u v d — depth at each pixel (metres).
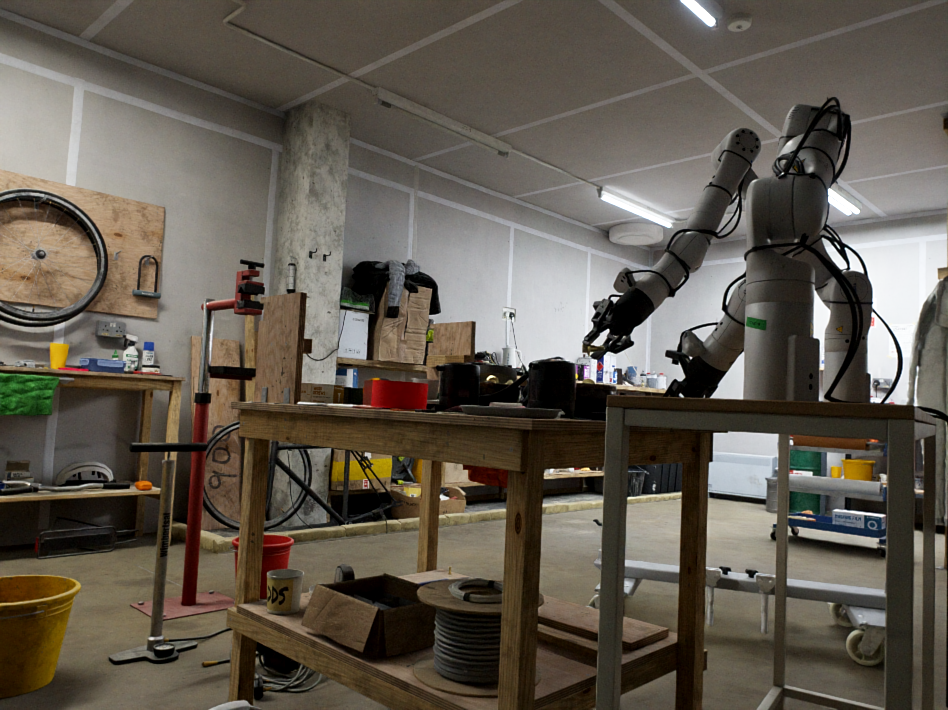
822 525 4.769
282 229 4.769
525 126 4.899
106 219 4.029
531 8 3.456
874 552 4.683
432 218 5.830
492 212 6.347
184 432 4.354
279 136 4.834
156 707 1.880
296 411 1.653
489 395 1.766
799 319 1.002
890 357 6.496
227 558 3.635
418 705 1.322
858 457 6.617
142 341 4.180
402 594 1.708
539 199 6.586
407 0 3.438
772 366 1.004
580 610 1.823
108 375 3.619
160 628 2.262
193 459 2.803
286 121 4.838
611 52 3.841
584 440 1.350
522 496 1.216
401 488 5.123
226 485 4.352
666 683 2.218
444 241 5.924
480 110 4.672
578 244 7.262
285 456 4.537
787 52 3.755
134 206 4.138
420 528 2.281
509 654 1.209
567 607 1.845
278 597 1.725
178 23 3.752
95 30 3.865
